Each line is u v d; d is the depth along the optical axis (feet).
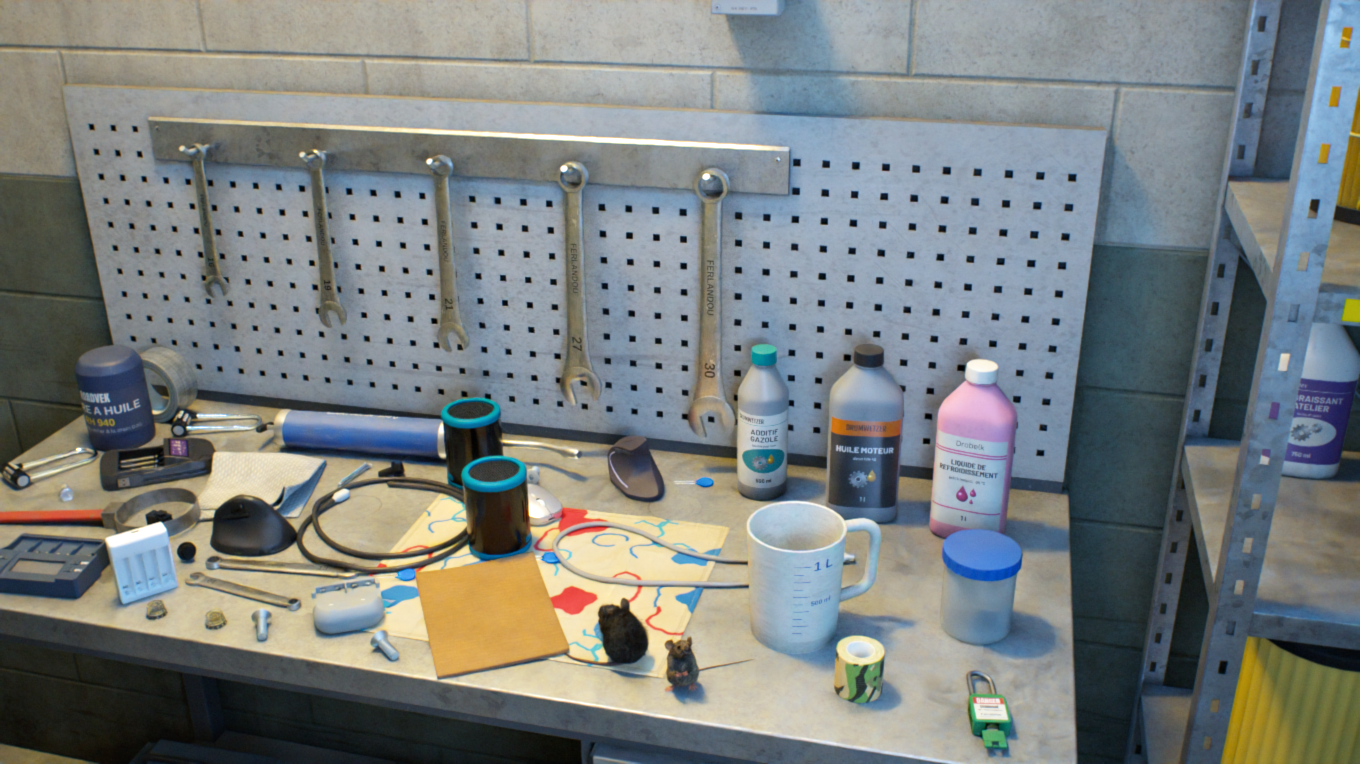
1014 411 5.144
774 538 4.821
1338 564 4.548
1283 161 4.973
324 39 5.804
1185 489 5.598
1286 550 4.639
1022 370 5.570
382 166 5.886
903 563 5.206
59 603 5.011
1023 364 5.503
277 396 6.597
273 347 6.478
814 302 5.634
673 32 5.385
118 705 7.986
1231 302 5.242
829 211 5.451
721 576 5.137
